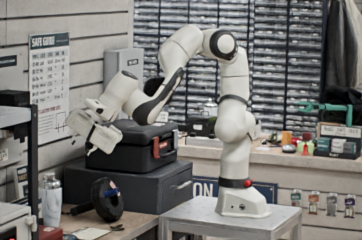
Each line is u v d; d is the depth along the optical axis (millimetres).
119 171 3752
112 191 3440
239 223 3489
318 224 5322
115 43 4232
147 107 3334
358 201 5219
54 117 3742
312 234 5343
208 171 5528
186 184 3829
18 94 3263
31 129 2671
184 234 3970
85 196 3786
